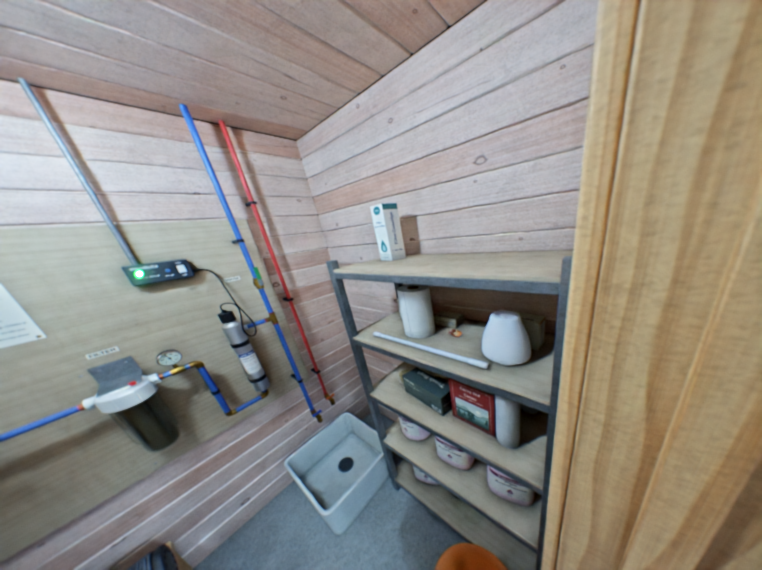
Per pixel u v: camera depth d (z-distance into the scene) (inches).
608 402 7.28
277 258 45.93
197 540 40.96
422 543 40.68
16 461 26.29
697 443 5.93
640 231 5.38
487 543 36.52
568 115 21.09
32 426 24.69
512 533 28.87
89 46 21.35
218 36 21.91
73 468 29.37
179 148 33.92
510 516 30.17
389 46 25.56
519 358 23.03
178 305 35.14
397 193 36.01
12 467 26.14
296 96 32.30
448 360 26.06
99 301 29.47
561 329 15.85
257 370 40.31
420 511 45.31
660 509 7.16
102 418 30.72
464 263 23.94
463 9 22.21
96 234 28.73
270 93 31.00
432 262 27.20
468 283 18.98
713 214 4.65
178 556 38.33
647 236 5.34
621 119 5.05
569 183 22.87
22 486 26.75
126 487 33.09
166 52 22.94
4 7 17.46
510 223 27.60
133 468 33.41
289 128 41.01
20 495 26.72
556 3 19.08
